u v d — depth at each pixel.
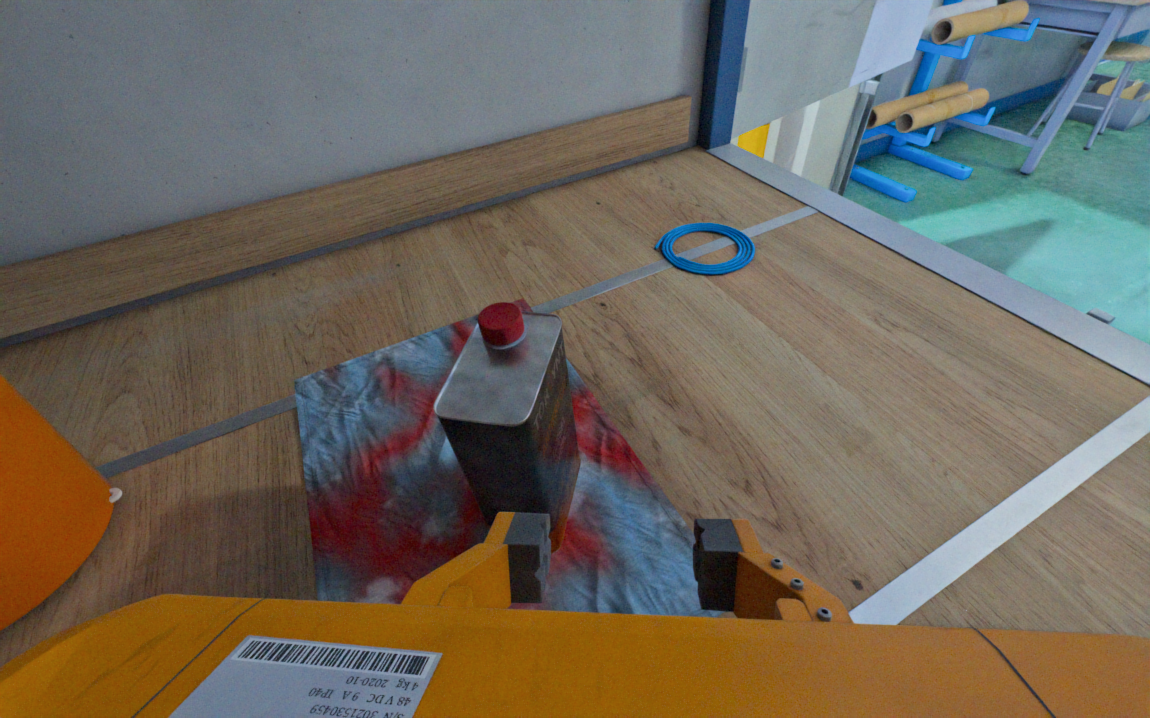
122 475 0.526
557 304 0.691
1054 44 2.992
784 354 0.595
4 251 0.639
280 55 0.649
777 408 0.537
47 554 0.419
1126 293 1.850
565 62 0.827
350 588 0.423
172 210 0.697
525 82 0.816
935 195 2.459
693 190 0.914
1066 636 0.083
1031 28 2.103
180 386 0.619
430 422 0.550
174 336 0.693
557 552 0.435
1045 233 2.164
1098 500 0.441
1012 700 0.071
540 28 0.777
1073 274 1.949
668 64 0.917
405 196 0.820
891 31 1.316
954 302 0.645
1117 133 2.842
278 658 0.078
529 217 0.878
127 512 0.493
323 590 0.423
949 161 2.608
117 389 0.622
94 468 0.491
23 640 0.411
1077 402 0.519
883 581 0.403
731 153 1.014
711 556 0.120
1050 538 0.420
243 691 0.073
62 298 0.684
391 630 0.084
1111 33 2.095
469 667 0.077
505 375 0.331
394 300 0.723
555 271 0.751
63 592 0.438
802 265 0.724
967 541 0.421
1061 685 0.073
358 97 0.719
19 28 0.534
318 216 0.776
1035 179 2.514
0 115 0.566
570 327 0.655
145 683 0.075
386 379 0.603
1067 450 0.479
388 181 0.793
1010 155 2.724
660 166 0.997
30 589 0.413
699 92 0.986
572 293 0.707
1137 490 0.445
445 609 0.090
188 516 0.485
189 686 0.074
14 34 0.535
